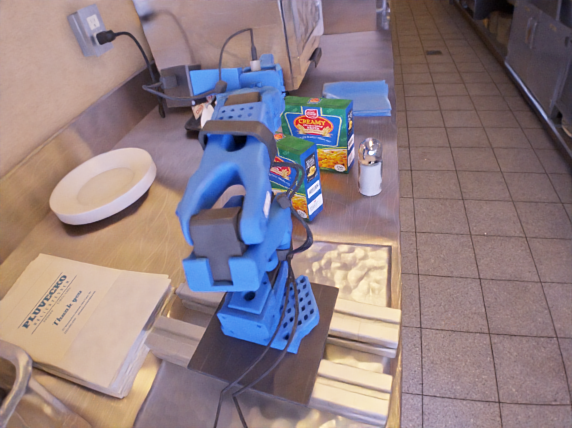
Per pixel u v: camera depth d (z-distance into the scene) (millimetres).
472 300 1337
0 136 600
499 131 2185
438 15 4561
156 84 321
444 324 1286
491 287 1363
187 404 358
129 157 733
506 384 1074
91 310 422
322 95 876
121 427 347
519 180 1804
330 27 1310
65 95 744
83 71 788
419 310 1351
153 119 971
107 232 610
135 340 381
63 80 734
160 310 440
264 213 218
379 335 341
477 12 3557
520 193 1730
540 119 2200
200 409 352
